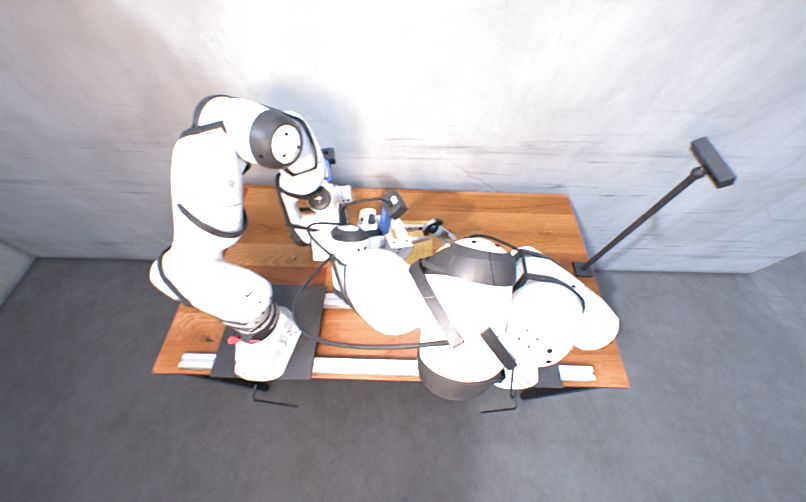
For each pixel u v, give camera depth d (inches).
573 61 33.25
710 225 59.64
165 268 22.75
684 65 33.39
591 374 34.43
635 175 48.16
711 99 36.78
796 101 36.79
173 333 37.50
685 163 45.77
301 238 35.08
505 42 31.73
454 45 32.08
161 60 34.03
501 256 13.79
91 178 51.28
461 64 33.76
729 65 33.30
